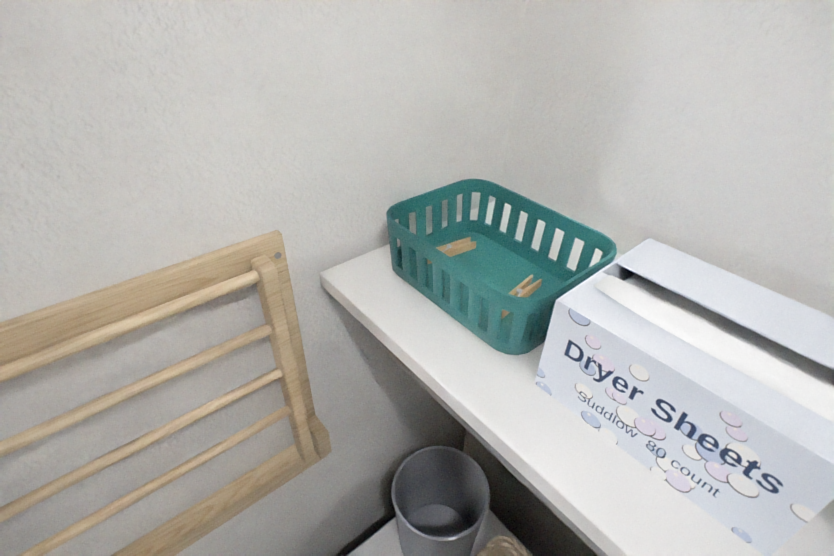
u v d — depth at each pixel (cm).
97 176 33.2
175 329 43.1
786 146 38.5
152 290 38.7
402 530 66.6
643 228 51.0
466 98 53.0
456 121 53.8
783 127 38.1
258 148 39.9
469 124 55.4
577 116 52.1
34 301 34.4
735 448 26.5
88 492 45.6
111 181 33.9
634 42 44.5
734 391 26.3
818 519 29.6
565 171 56.0
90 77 30.3
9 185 30.3
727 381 26.9
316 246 49.2
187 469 48.0
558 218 47.2
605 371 31.7
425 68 47.3
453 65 49.5
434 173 55.5
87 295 36.1
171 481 47.3
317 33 38.5
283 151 41.6
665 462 30.8
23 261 32.8
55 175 31.6
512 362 39.9
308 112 41.3
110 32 29.8
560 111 53.5
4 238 31.4
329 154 44.8
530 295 46.8
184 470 47.8
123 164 33.9
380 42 42.6
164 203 37.1
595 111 50.2
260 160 40.6
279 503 67.8
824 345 29.5
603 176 52.4
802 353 29.1
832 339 30.0
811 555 27.8
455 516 79.5
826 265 39.4
